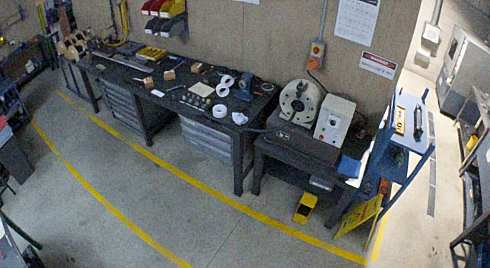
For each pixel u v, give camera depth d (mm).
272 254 2117
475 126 3243
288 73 2256
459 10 3148
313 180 2458
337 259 2050
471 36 2857
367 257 2032
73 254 1909
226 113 2083
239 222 2352
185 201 2497
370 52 1722
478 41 2758
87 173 2658
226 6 2122
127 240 2129
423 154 1576
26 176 2456
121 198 2464
